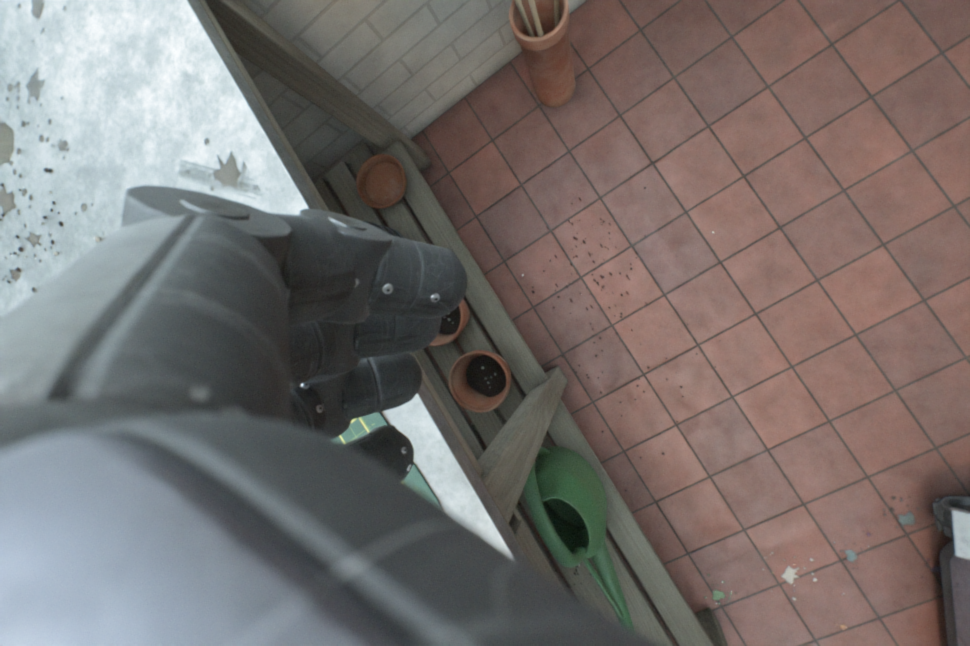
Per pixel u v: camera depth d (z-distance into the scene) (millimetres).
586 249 1208
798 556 1112
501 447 582
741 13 1091
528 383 1044
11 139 481
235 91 408
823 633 1105
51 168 469
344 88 894
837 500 1085
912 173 1019
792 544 1114
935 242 1014
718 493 1151
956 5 986
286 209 400
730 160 1111
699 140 1127
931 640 1049
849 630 1091
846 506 1081
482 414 1075
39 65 467
